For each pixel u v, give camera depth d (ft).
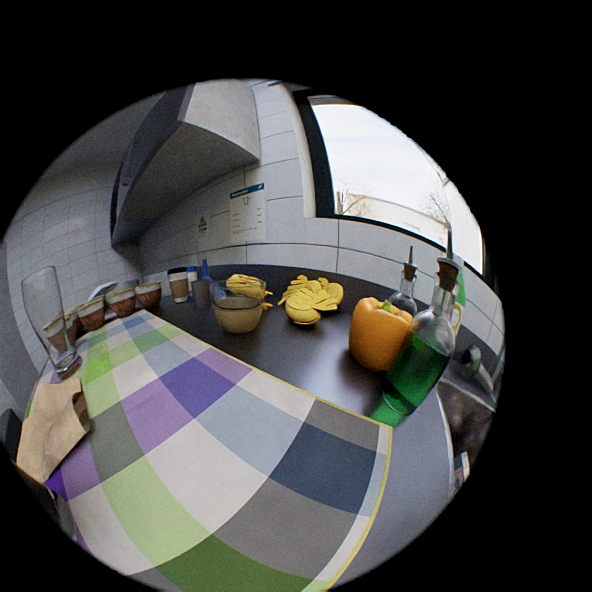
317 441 0.280
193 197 1.540
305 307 0.772
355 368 0.498
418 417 0.221
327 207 1.041
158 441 0.280
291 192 0.880
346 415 0.327
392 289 0.716
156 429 0.309
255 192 1.057
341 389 0.417
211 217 1.553
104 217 2.143
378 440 0.229
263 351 0.631
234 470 0.238
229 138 0.430
